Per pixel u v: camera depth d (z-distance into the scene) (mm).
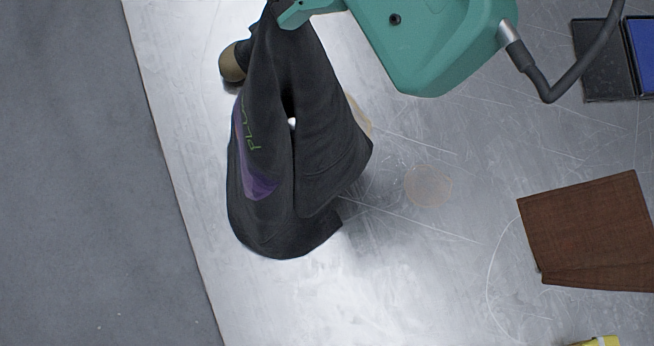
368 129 851
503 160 844
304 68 507
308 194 689
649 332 793
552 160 844
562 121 856
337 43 878
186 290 1649
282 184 655
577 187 834
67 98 1762
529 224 824
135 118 1749
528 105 860
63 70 1781
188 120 855
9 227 1681
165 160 843
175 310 1637
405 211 829
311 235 791
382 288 808
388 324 798
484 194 834
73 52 1793
